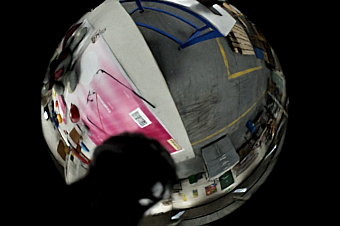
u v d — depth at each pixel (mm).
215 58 844
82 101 154
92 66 118
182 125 214
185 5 68
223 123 1440
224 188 1531
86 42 67
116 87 153
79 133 185
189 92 1079
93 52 99
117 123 197
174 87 1036
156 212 778
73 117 138
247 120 1590
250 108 1362
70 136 125
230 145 1345
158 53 818
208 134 1539
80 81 125
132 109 181
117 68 133
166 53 824
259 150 1415
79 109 164
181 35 699
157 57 842
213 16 82
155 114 191
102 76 136
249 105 1304
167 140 238
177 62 884
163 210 1092
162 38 720
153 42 741
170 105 184
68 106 148
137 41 113
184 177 3375
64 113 138
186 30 653
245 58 730
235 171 2028
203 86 1046
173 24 603
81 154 326
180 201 2009
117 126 201
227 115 1346
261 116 1402
